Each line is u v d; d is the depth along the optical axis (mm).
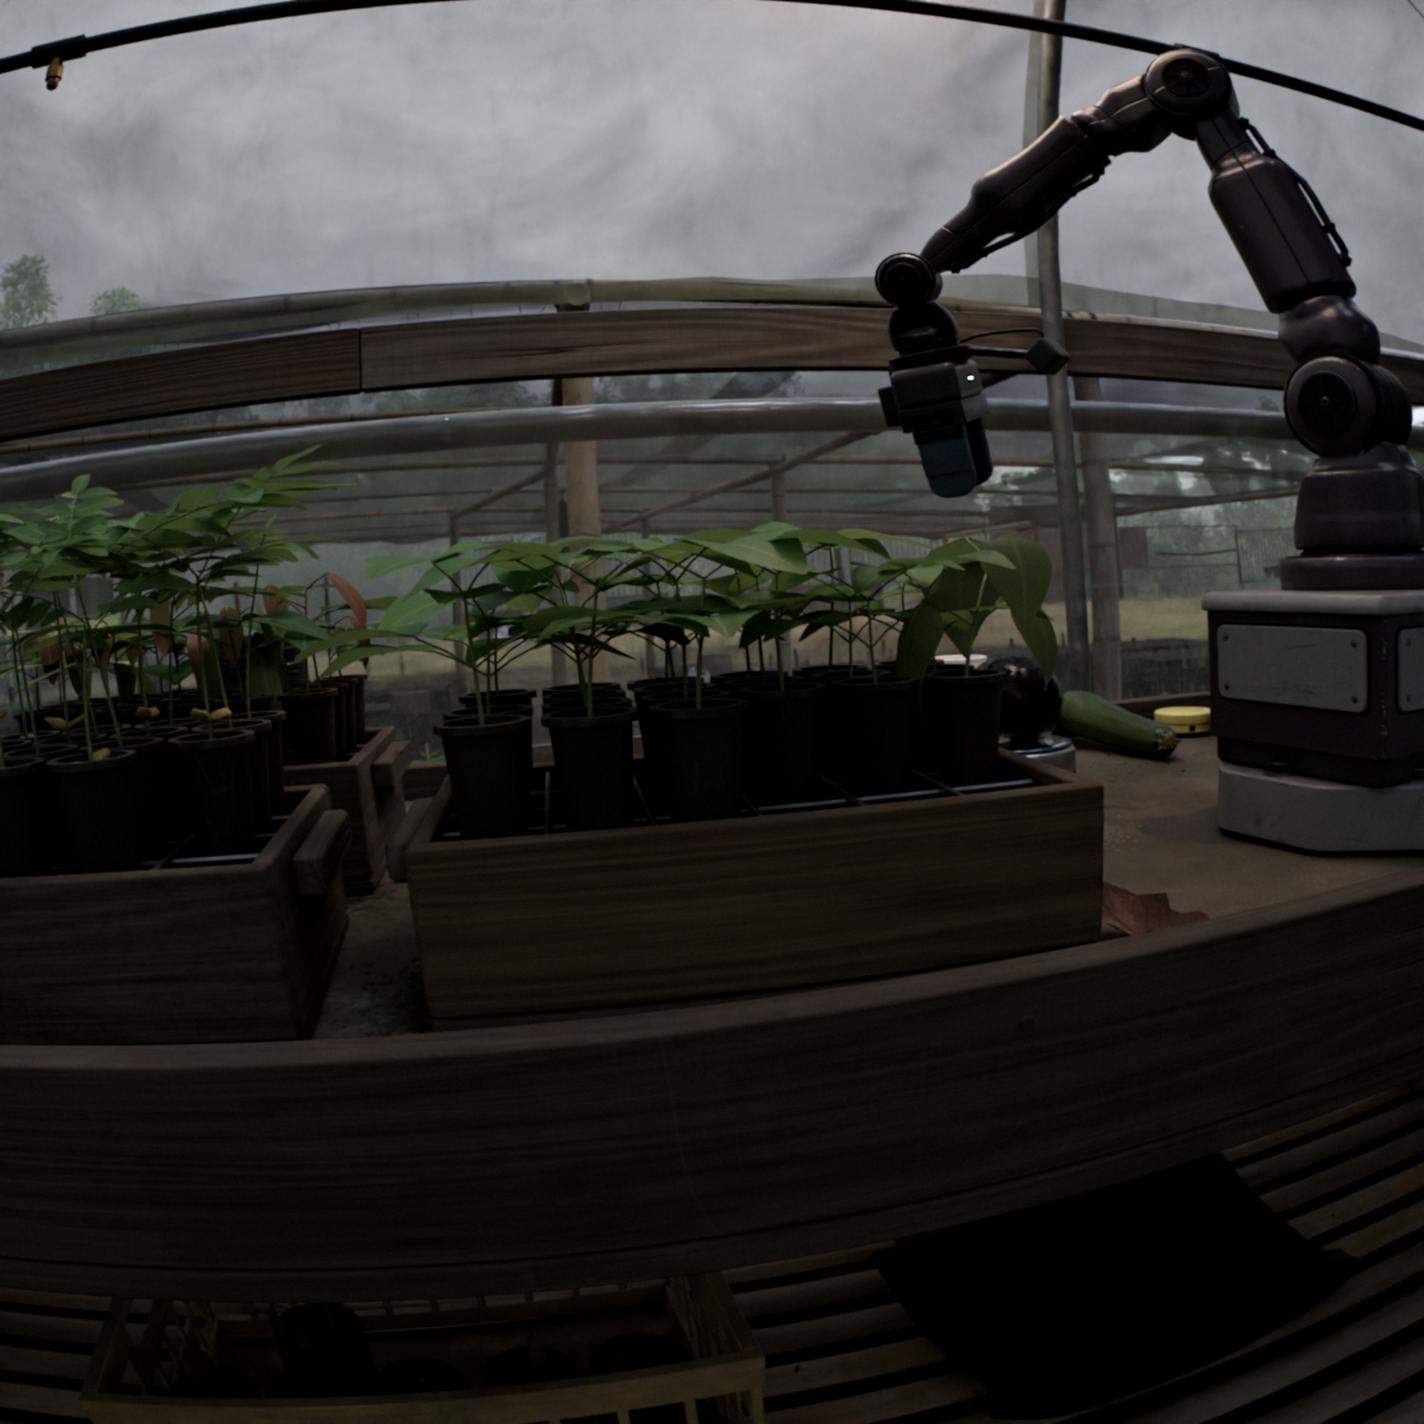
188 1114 352
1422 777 596
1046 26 739
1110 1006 415
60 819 469
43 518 8112
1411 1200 1221
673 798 492
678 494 10390
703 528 15107
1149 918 532
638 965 466
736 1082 388
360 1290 370
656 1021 392
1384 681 575
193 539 494
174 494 7595
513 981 460
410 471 7676
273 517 543
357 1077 362
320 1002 494
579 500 3280
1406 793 592
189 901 417
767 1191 396
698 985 471
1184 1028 424
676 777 486
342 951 587
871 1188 404
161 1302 679
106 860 429
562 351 1166
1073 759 919
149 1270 356
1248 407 5248
